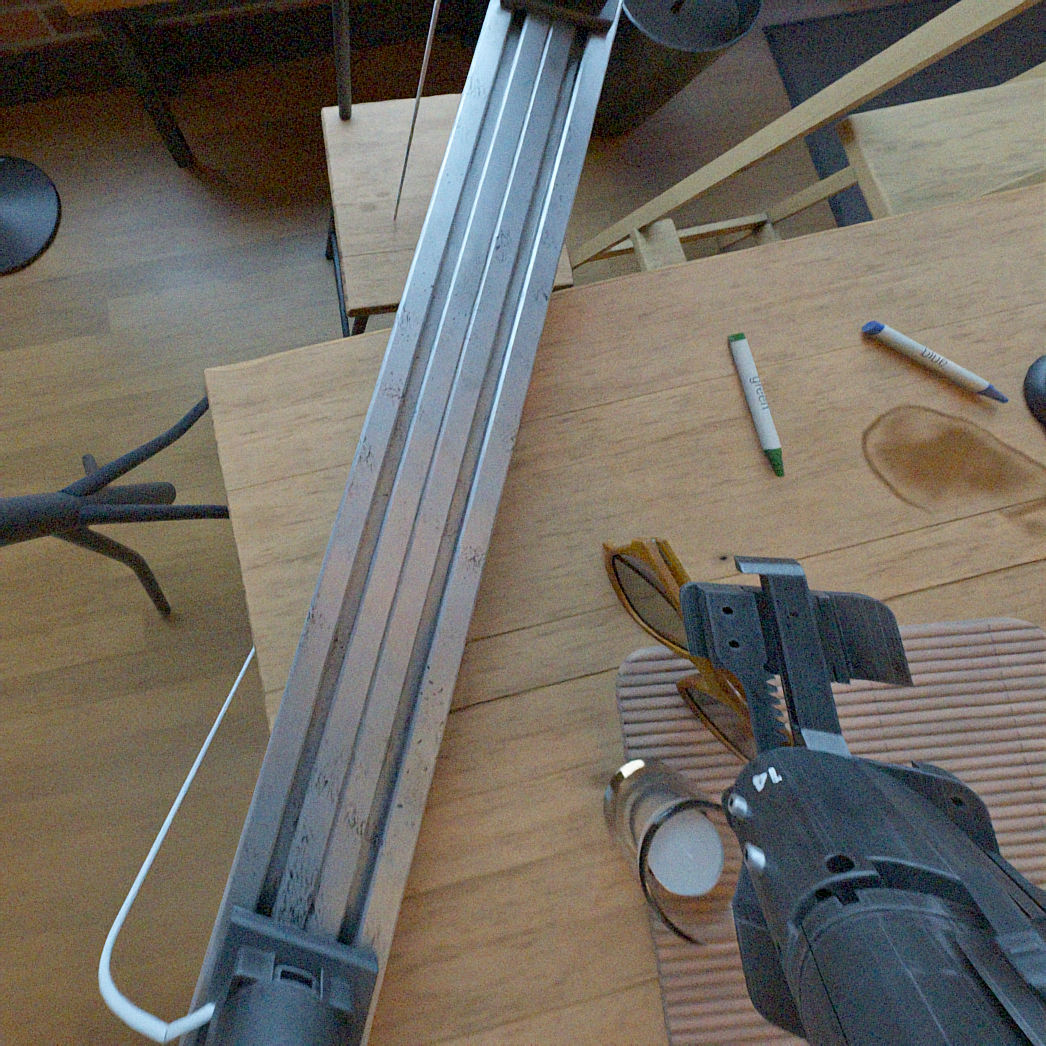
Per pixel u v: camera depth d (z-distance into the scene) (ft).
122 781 2.949
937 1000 0.242
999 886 0.266
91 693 3.028
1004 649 0.802
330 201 3.574
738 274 0.922
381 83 3.735
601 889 0.756
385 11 3.501
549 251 0.786
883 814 0.365
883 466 0.864
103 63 3.475
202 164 3.618
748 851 0.396
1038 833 0.758
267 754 0.668
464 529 0.716
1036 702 0.789
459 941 0.744
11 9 3.026
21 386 3.340
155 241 3.517
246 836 0.649
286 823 0.672
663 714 0.784
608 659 0.811
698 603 0.582
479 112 0.827
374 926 0.633
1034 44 3.793
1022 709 0.787
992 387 0.860
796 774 0.430
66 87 3.611
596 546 0.840
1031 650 0.802
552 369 0.890
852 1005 0.264
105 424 3.300
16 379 3.348
